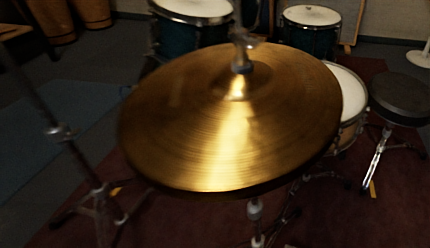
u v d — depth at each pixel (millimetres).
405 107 990
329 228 1003
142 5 2518
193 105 332
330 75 454
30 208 969
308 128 327
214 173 261
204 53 470
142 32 2372
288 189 1131
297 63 462
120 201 1018
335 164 1272
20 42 1975
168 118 313
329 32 1470
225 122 311
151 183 272
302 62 471
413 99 1047
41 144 1214
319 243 953
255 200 578
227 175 261
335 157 1310
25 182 1049
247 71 366
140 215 979
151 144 284
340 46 2517
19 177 1064
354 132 819
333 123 347
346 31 2355
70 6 2365
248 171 268
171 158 271
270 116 329
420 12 2471
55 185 1054
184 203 1035
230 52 472
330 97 392
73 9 2178
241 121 315
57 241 881
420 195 1166
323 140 318
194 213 1004
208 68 410
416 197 1155
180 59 451
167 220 973
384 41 2647
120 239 904
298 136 313
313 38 1449
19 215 945
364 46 2571
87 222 941
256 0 1156
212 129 302
